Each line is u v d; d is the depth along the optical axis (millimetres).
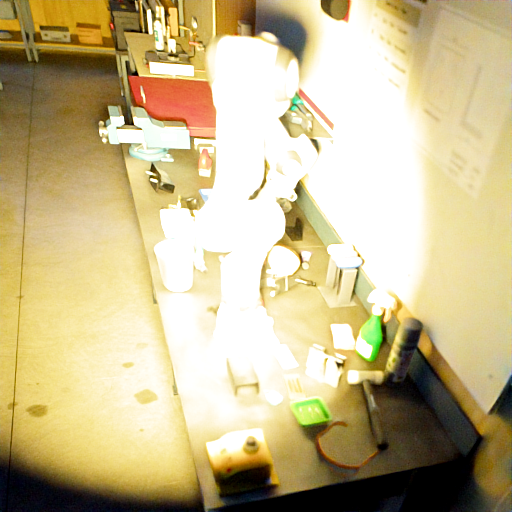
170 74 3271
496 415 1188
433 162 1204
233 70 1066
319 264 1889
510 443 1158
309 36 1759
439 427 1380
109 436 2370
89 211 3767
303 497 1387
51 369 2613
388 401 1423
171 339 1475
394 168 1373
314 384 1429
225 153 1129
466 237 1133
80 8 6154
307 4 1730
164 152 2330
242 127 1085
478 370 1168
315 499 1418
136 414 2485
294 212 2152
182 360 1420
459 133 1098
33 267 3193
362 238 1625
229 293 1401
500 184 1008
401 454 1292
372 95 1419
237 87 1054
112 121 2151
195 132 2650
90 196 3925
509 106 953
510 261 1016
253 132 1101
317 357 1389
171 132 2274
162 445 2376
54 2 6035
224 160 1141
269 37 1132
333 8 1448
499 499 1232
